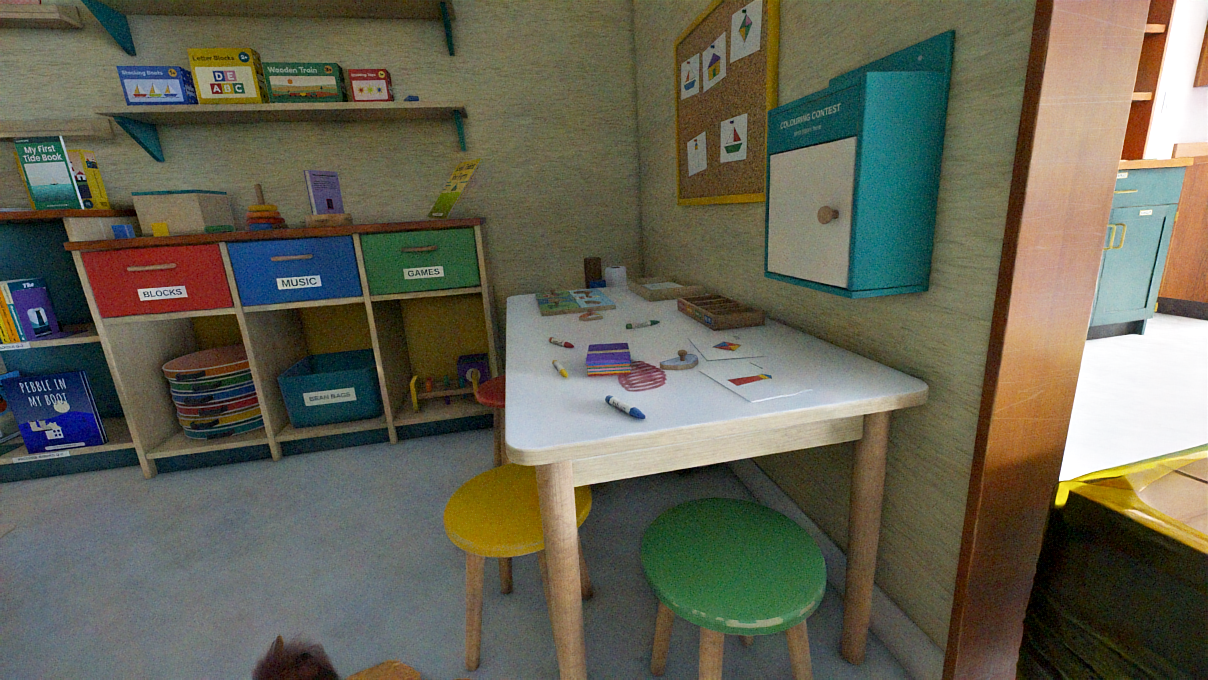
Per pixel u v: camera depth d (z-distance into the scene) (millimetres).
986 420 634
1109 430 1579
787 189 816
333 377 1718
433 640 943
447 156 1985
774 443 711
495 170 2035
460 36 1898
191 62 1650
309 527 1317
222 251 1520
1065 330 618
